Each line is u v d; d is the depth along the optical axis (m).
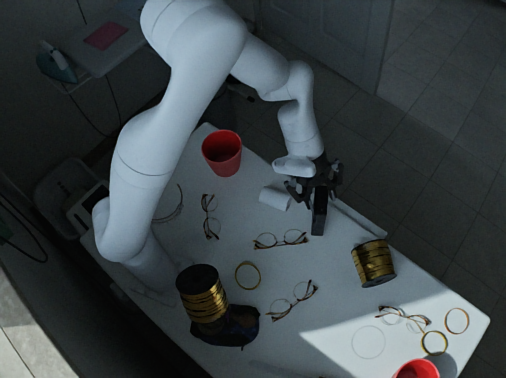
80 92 1.879
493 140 2.071
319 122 2.238
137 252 0.694
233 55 0.406
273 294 0.920
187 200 1.071
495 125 2.125
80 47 1.480
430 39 2.561
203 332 0.822
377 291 0.895
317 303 0.897
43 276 1.054
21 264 0.927
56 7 1.479
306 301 0.903
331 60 2.388
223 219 1.033
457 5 2.789
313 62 2.498
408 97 2.285
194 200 1.069
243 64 0.531
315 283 0.923
